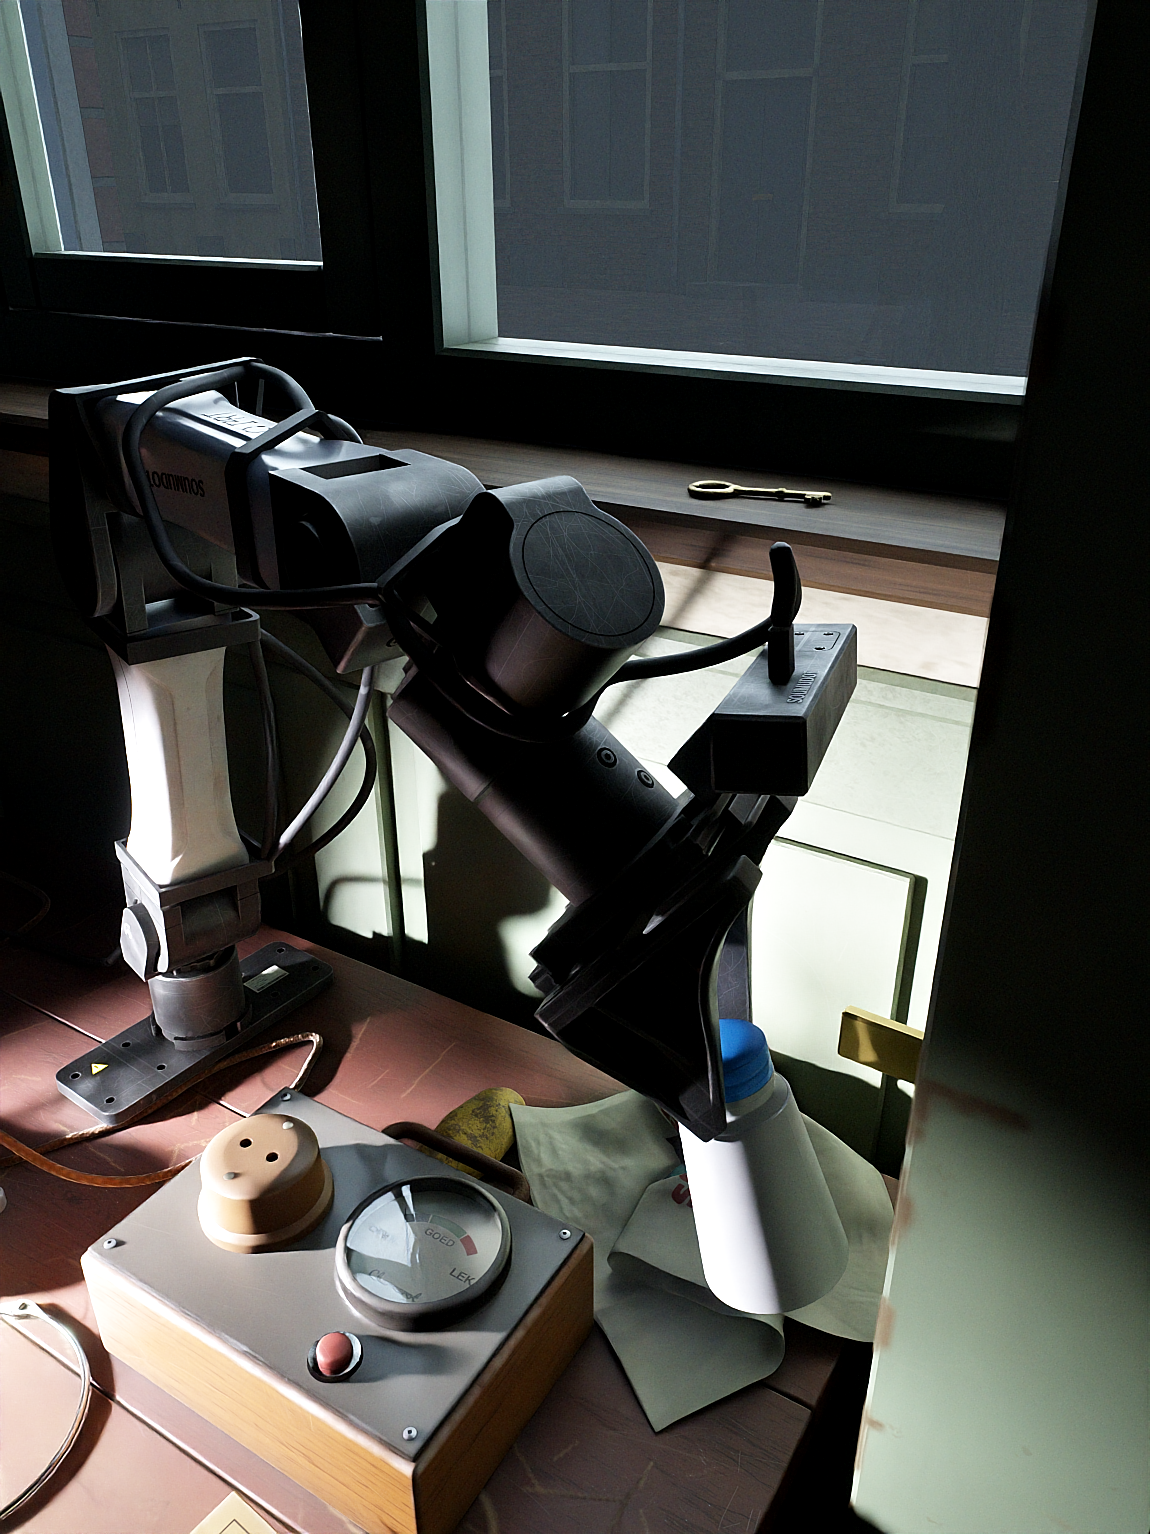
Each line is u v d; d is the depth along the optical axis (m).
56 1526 0.553
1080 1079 0.375
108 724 1.093
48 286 1.082
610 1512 0.558
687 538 0.678
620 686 0.763
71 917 1.007
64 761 1.157
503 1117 0.749
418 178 0.838
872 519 0.668
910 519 0.667
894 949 0.736
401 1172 0.650
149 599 0.647
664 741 0.761
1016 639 0.334
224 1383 0.568
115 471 0.584
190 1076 0.818
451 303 0.883
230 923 0.787
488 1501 0.563
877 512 0.681
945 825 0.680
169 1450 0.586
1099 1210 0.389
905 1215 0.436
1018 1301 0.422
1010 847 0.358
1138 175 0.277
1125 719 0.325
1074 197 0.286
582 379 0.831
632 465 0.793
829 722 0.398
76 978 0.930
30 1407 0.606
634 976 0.437
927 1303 0.447
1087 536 0.313
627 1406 0.606
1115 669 0.322
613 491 0.728
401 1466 0.507
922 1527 0.496
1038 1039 0.378
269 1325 0.563
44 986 0.921
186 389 0.569
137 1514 0.558
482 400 0.882
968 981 0.384
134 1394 0.613
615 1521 0.555
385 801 0.938
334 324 0.926
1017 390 0.705
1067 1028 0.371
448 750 0.436
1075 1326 0.412
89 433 0.565
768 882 0.767
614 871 0.430
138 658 0.648
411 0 0.789
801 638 0.443
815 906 0.755
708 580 0.691
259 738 0.985
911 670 0.646
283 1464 0.568
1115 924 0.349
